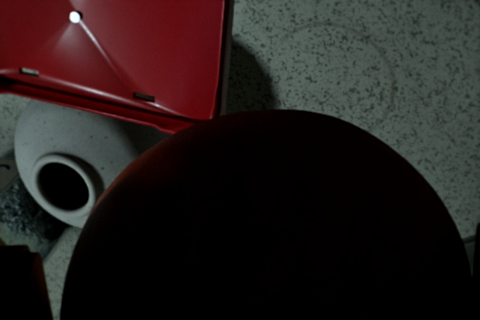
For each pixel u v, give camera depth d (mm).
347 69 505
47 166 540
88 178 471
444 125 504
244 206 118
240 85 533
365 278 113
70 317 127
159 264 116
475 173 515
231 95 539
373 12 481
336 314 110
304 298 111
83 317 123
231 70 529
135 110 402
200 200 121
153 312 115
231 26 368
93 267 124
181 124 395
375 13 481
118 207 130
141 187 130
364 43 493
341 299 111
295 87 522
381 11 479
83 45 391
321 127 134
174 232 118
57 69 403
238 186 121
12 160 584
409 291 115
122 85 397
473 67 479
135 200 128
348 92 513
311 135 130
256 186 120
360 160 126
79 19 383
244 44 517
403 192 125
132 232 123
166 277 115
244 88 533
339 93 515
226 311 111
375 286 113
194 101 390
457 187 524
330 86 514
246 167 124
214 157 128
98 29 384
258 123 135
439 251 123
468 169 515
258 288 111
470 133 502
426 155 519
